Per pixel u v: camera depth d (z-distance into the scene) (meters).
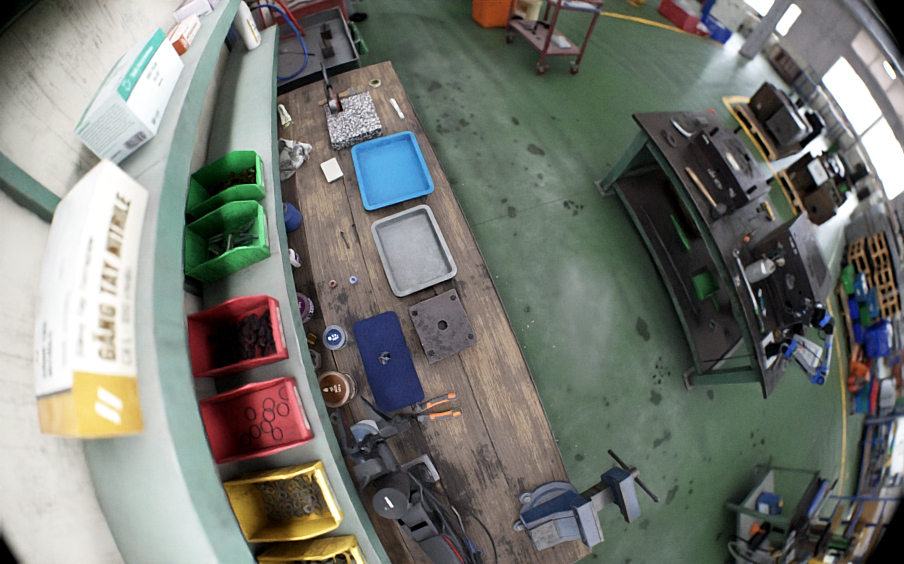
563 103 2.306
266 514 0.354
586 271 1.809
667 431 1.474
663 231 1.740
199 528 0.113
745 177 1.076
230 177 0.534
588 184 2.024
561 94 2.349
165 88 0.248
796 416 1.374
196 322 0.411
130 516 0.109
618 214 1.953
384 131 1.065
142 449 0.135
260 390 0.425
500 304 0.867
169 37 0.286
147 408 0.148
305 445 0.408
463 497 0.693
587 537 0.505
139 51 0.181
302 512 0.360
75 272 0.108
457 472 0.717
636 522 1.277
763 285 1.042
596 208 1.960
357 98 1.070
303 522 0.351
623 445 1.463
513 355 0.822
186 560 0.107
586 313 1.724
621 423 1.509
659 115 1.373
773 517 0.689
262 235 0.477
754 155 2.404
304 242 0.917
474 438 0.749
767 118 2.376
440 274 0.889
